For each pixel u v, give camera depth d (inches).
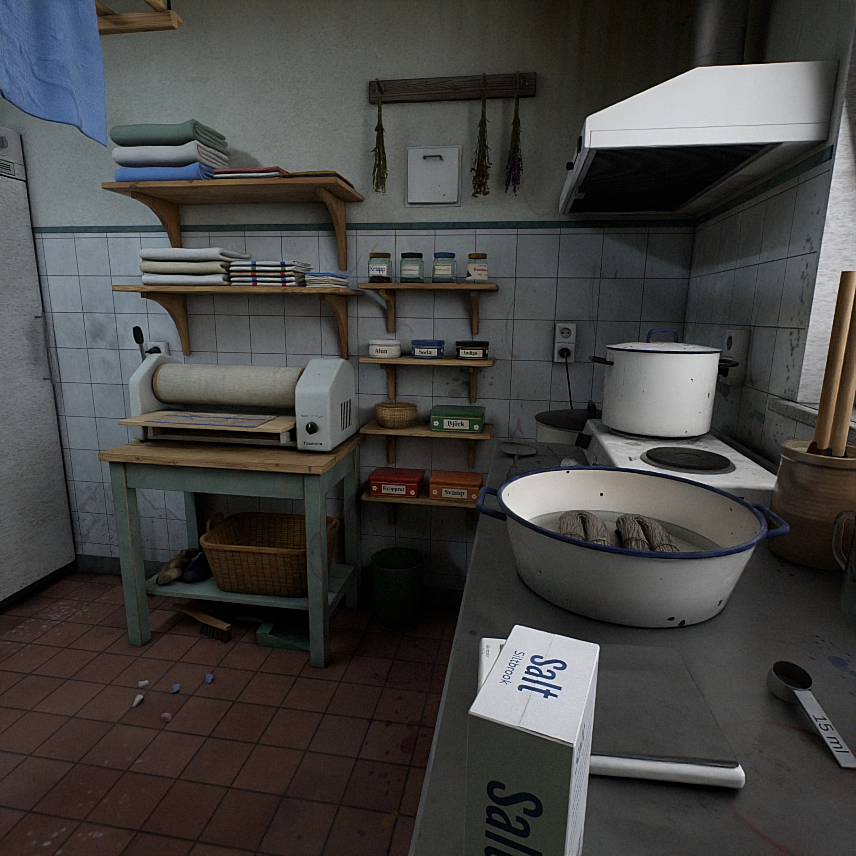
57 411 95.12
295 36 76.39
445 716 19.66
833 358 31.40
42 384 91.48
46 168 86.28
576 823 12.26
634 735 17.64
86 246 87.91
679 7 68.45
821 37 43.19
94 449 95.49
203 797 54.81
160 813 53.01
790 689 20.31
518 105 71.35
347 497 85.94
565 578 25.83
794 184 46.44
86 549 100.16
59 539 96.42
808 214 43.89
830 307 42.56
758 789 16.81
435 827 15.42
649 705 19.01
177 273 76.10
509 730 10.79
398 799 54.90
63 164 85.69
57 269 89.56
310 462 69.53
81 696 68.79
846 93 39.57
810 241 43.39
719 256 63.51
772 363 48.91
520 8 71.28
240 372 77.08
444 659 77.14
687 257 74.16
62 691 69.64
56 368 93.39
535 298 78.43
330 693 69.96
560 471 35.93
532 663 12.68
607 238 75.27
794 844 15.07
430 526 88.29
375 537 90.27
